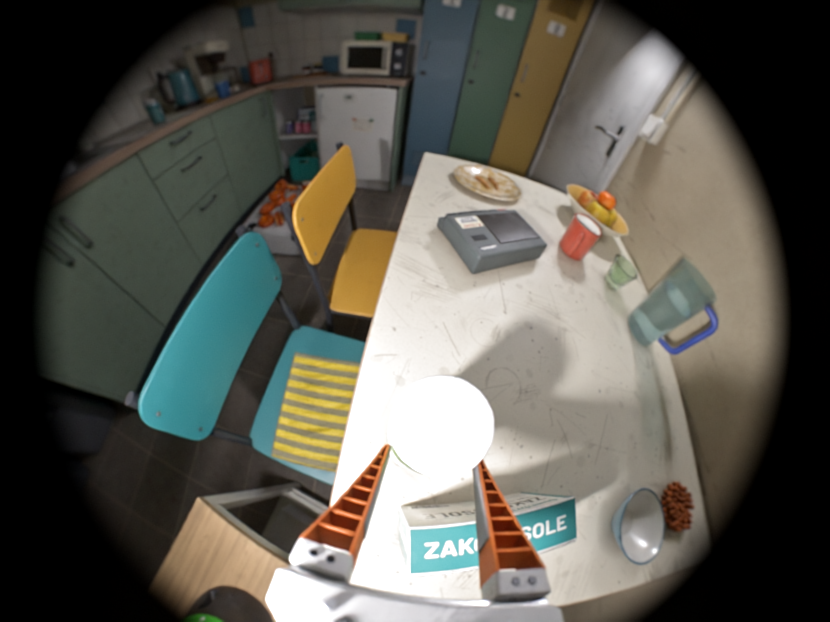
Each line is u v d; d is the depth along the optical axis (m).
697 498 0.242
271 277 0.487
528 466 0.291
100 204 0.466
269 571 0.232
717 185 0.294
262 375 1.022
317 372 0.620
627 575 0.187
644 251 0.562
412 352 0.367
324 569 0.072
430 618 0.053
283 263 1.369
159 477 0.653
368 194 1.810
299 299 1.254
